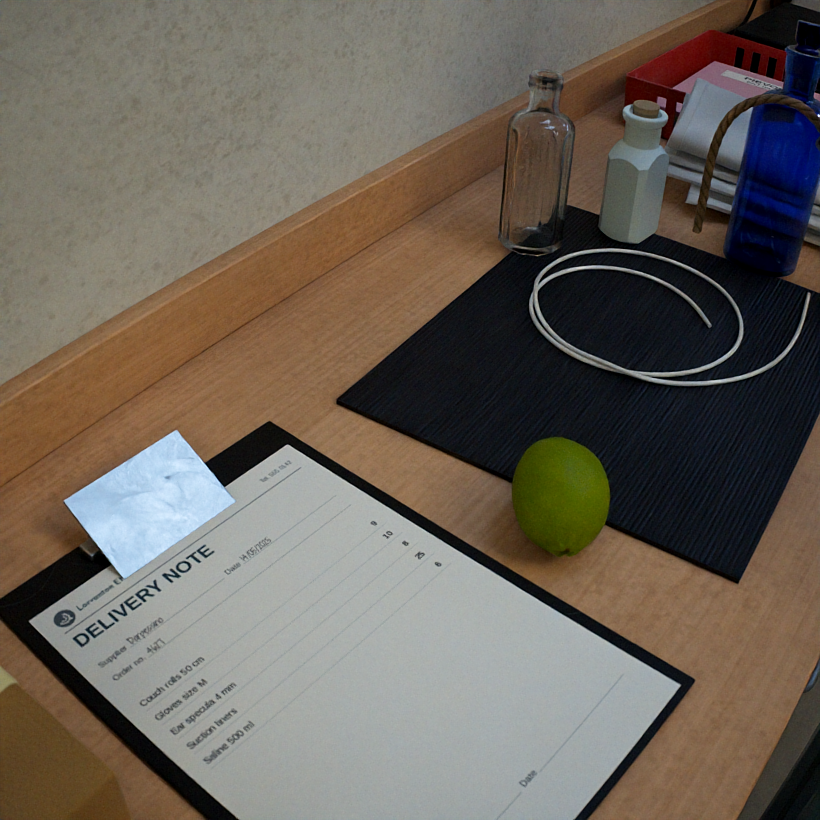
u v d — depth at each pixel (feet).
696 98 3.099
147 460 1.987
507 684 1.680
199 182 2.274
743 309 2.652
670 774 1.545
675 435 2.219
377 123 2.760
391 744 1.578
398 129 2.858
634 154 2.757
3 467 2.023
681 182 3.308
